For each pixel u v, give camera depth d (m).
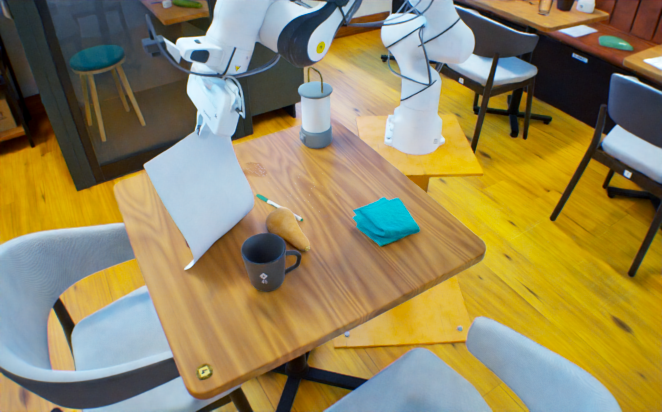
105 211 2.291
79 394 0.826
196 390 0.776
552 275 1.939
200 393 0.775
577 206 2.291
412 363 1.129
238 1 0.763
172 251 1.036
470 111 3.050
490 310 1.807
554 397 0.833
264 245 0.964
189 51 0.776
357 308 0.913
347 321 0.889
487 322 0.960
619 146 1.886
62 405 0.870
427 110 1.325
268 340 0.857
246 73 0.832
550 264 1.989
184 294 0.941
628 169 1.843
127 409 1.031
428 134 1.375
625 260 1.994
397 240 1.059
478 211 2.270
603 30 2.932
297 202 1.167
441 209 1.141
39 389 0.787
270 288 0.939
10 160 2.668
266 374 1.605
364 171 1.266
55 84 2.071
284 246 0.920
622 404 1.469
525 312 1.794
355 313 0.904
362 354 1.666
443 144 1.443
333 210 1.142
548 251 2.050
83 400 0.851
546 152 2.673
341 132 1.423
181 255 1.027
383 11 4.210
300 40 0.795
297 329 0.876
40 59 1.976
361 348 1.686
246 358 0.827
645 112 1.638
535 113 3.037
